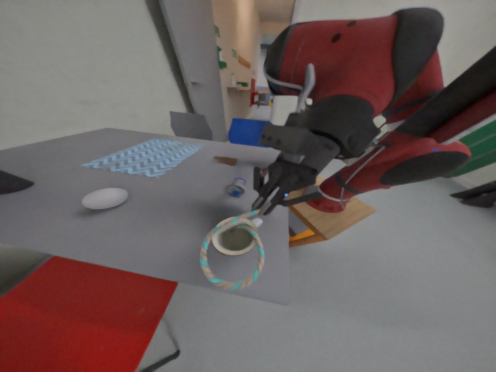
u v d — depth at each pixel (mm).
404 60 107
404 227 1077
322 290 690
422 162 259
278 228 287
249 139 1071
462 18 959
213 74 1384
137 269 207
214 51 1296
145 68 855
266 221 300
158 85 972
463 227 1127
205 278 204
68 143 540
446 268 832
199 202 332
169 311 584
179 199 335
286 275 216
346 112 124
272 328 567
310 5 1019
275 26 2932
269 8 2408
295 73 158
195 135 1101
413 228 1075
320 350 528
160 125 1079
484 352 558
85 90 625
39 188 328
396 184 303
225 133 2172
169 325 551
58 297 333
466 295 721
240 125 975
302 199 159
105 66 670
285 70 161
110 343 282
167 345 509
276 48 150
